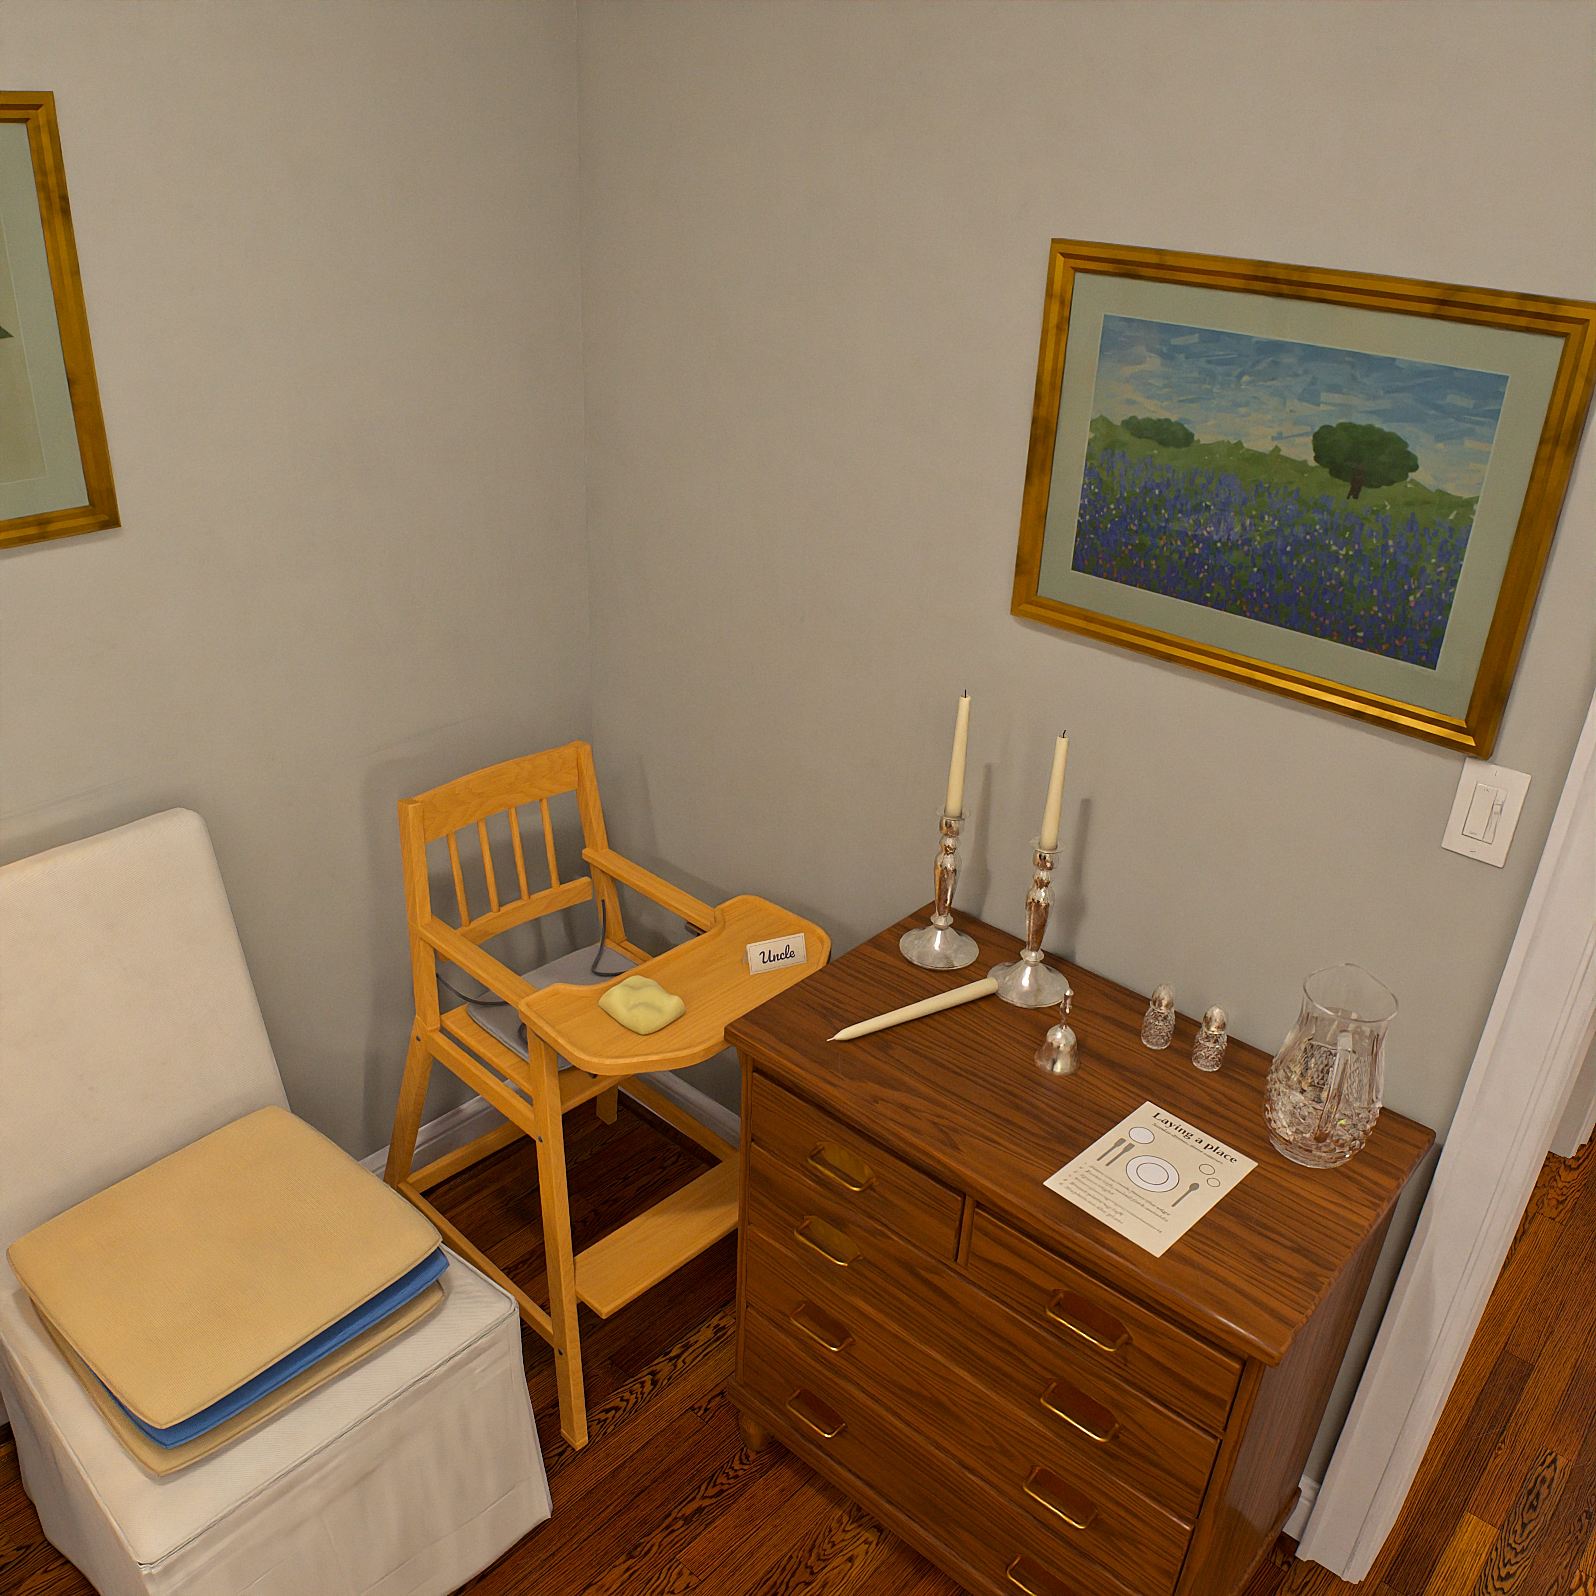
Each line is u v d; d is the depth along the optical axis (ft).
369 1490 5.268
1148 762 5.634
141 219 5.288
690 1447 6.772
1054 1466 5.139
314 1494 5.025
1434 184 4.209
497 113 6.330
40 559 5.440
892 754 6.603
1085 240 5.078
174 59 5.167
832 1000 5.781
